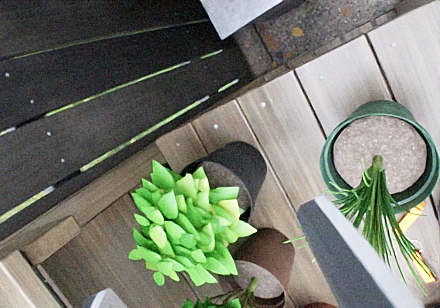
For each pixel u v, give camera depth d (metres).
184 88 0.906
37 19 0.600
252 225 0.576
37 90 0.564
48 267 0.403
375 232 0.233
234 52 1.209
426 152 0.313
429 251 0.438
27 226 0.388
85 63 0.665
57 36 0.627
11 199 0.478
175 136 0.566
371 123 0.323
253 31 1.233
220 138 0.523
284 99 0.442
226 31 0.809
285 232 0.548
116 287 0.470
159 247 0.361
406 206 0.326
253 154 0.479
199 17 1.086
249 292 0.485
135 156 0.556
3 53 0.529
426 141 0.317
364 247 0.055
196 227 0.359
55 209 0.421
